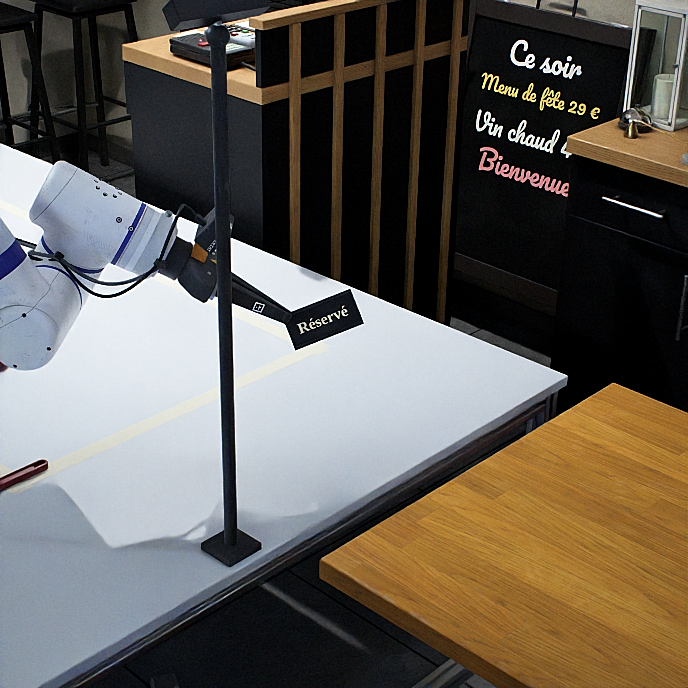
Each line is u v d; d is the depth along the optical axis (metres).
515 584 1.719
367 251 3.076
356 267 3.067
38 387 2.198
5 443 2.040
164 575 1.751
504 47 3.716
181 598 1.709
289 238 2.870
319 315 1.957
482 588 1.711
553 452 2.010
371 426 2.102
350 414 2.135
